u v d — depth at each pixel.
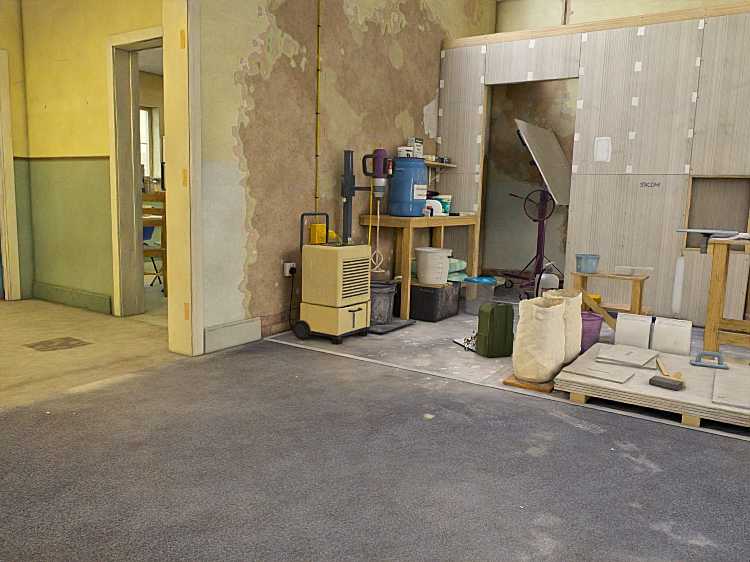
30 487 1.937
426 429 2.518
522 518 1.835
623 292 5.057
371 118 4.869
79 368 3.229
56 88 4.750
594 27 4.986
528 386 3.080
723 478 2.144
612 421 2.672
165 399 2.789
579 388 2.886
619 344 3.643
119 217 4.469
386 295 4.350
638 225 4.940
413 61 5.339
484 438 2.441
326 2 4.247
